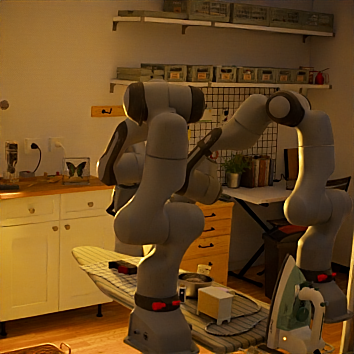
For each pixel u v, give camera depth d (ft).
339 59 18.117
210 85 15.826
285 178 18.998
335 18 18.086
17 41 14.020
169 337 6.409
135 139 7.138
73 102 15.034
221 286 8.396
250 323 7.302
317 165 7.430
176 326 6.488
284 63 18.438
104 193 14.314
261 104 7.676
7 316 13.483
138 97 6.382
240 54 17.505
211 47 16.936
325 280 7.565
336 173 18.510
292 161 19.055
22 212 13.336
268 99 7.452
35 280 13.750
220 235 16.336
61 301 14.153
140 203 6.378
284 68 18.216
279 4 17.984
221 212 16.201
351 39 17.755
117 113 15.658
